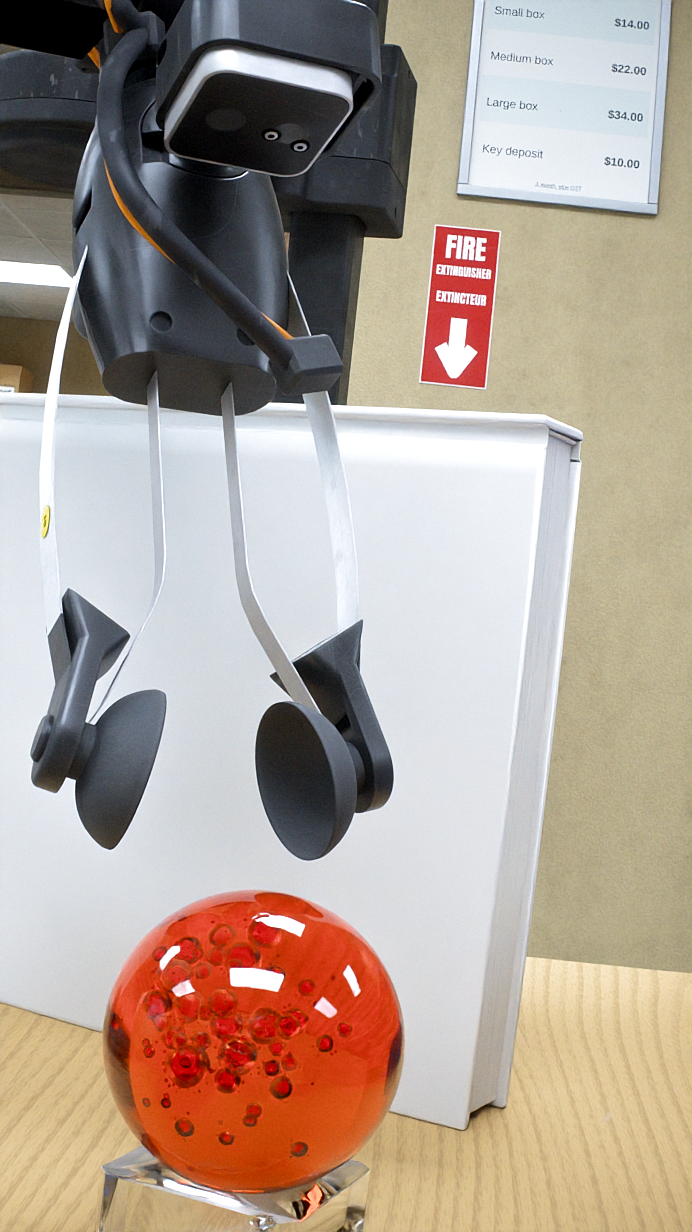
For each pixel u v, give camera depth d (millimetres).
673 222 2439
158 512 437
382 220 933
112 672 582
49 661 596
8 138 877
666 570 2413
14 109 860
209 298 460
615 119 2451
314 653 420
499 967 519
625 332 2437
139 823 570
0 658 608
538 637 524
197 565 568
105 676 583
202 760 559
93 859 579
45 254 8174
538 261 2454
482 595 513
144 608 577
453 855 510
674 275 2435
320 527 545
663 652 2408
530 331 2450
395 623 528
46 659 597
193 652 565
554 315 2448
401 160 946
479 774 508
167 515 576
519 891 528
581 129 2455
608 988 730
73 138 862
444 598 520
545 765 532
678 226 2438
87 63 720
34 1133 454
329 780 420
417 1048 509
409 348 2465
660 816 2395
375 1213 420
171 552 574
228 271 465
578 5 2465
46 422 443
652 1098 553
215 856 553
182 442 576
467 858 507
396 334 2468
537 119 2462
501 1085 528
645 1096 555
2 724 605
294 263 935
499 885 513
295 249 935
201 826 557
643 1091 562
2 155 896
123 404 590
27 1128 458
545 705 534
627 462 2427
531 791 530
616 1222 426
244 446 563
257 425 564
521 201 2461
